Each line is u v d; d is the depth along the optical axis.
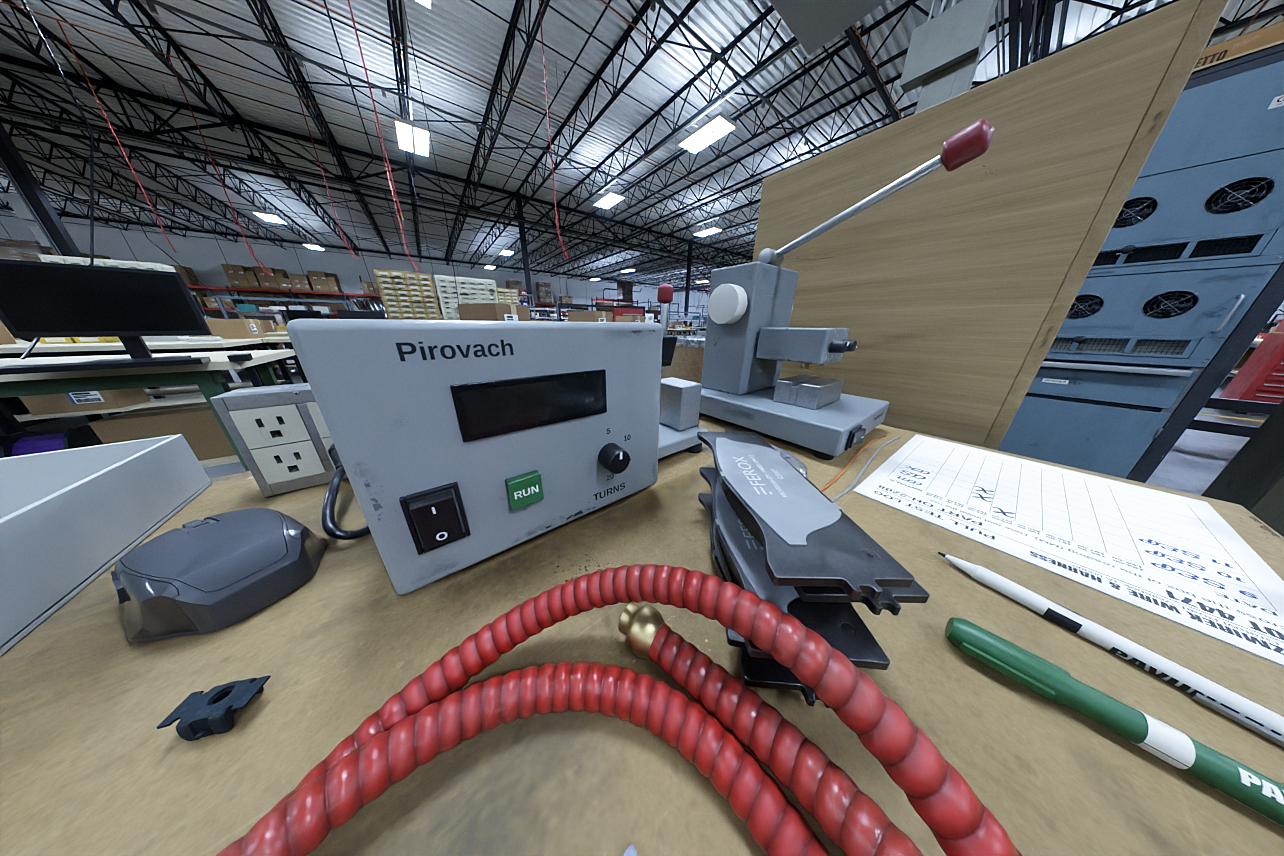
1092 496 0.280
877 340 0.533
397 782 0.104
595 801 0.100
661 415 0.392
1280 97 0.988
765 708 0.105
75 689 0.129
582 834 0.093
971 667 0.140
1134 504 0.268
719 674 0.117
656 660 0.130
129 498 0.215
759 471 0.170
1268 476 1.148
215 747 0.112
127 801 0.099
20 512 0.161
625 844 0.092
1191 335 1.179
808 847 0.082
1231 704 0.121
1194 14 0.283
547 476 0.197
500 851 0.090
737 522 0.172
